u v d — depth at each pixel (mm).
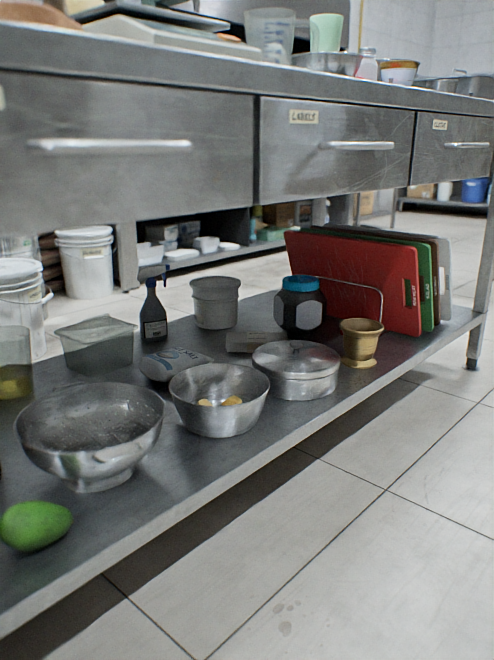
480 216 5897
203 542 1080
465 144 1200
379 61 1257
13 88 495
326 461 1355
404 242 1484
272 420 1113
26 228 535
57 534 754
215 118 687
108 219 603
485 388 1760
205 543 1077
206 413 1005
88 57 540
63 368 1369
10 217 521
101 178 585
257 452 998
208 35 753
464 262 3620
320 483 1268
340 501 1204
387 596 952
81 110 549
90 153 527
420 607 929
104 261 2737
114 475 873
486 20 5597
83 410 1013
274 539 1088
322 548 1064
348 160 937
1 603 670
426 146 1149
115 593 957
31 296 1910
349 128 917
